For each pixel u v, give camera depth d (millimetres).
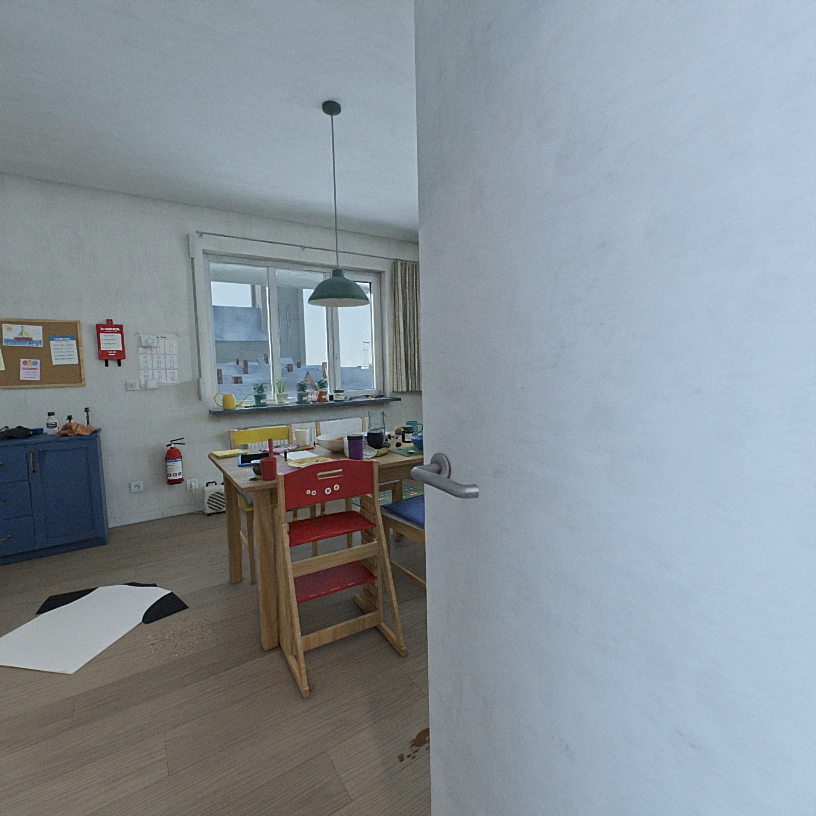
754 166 333
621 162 421
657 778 432
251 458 2199
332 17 1680
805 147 307
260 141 2581
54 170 2884
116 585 2443
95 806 1203
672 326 391
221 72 1975
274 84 2067
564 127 472
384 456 2233
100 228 3219
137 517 3456
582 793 513
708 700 387
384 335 4703
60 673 1742
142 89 2080
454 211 640
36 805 1210
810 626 323
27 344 3017
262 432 2833
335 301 2487
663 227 392
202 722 1482
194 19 1673
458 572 692
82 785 1266
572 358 484
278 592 1847
